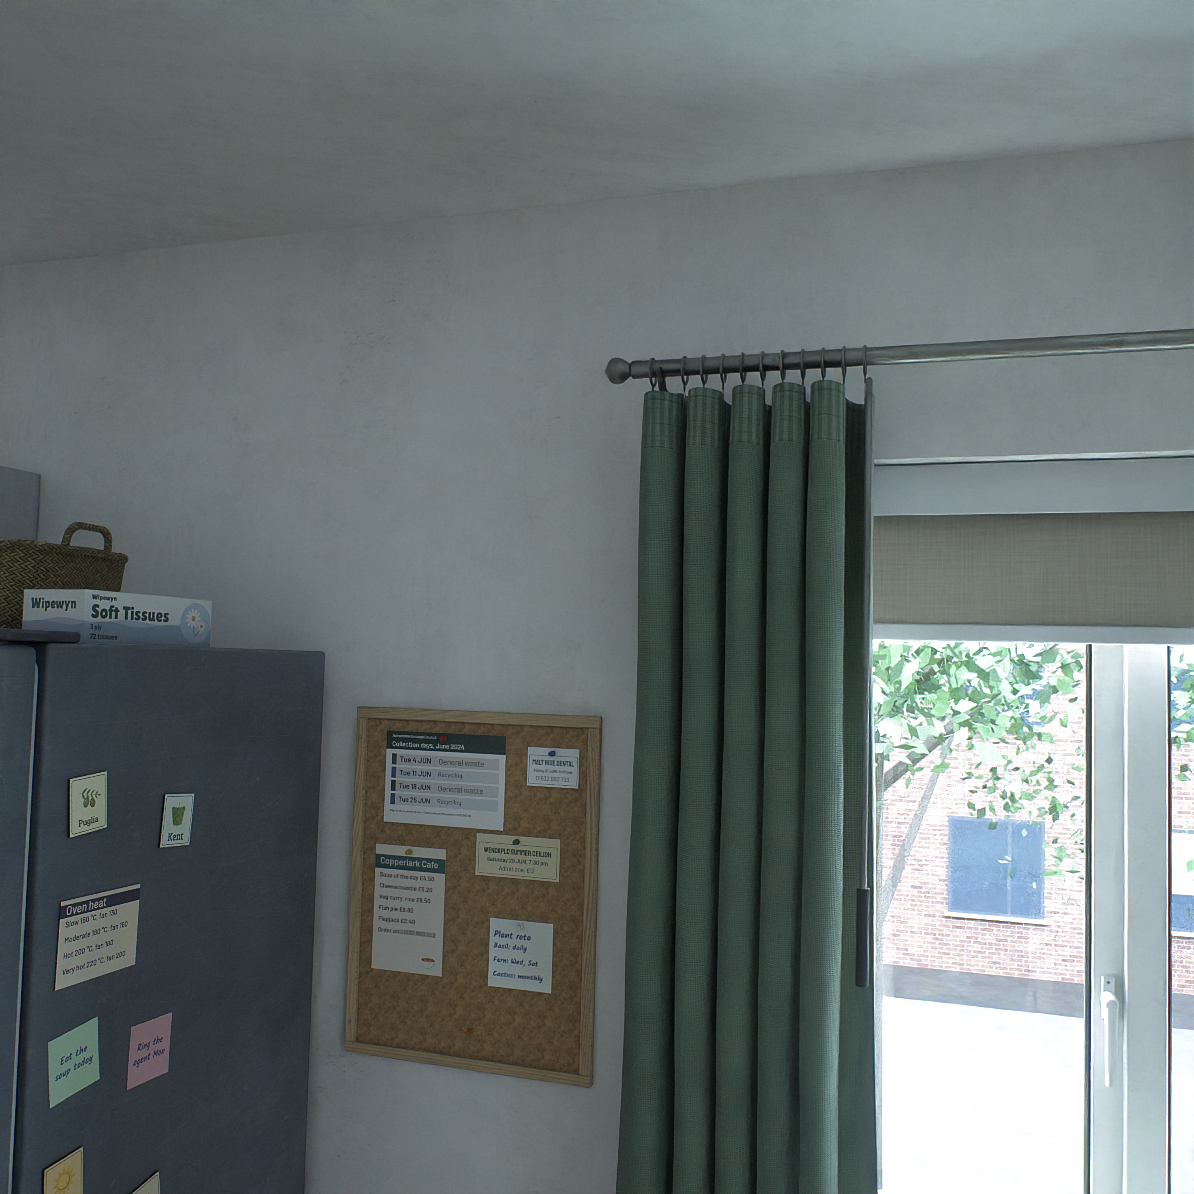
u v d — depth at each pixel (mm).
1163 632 1490
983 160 1535
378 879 1731
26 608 1407
